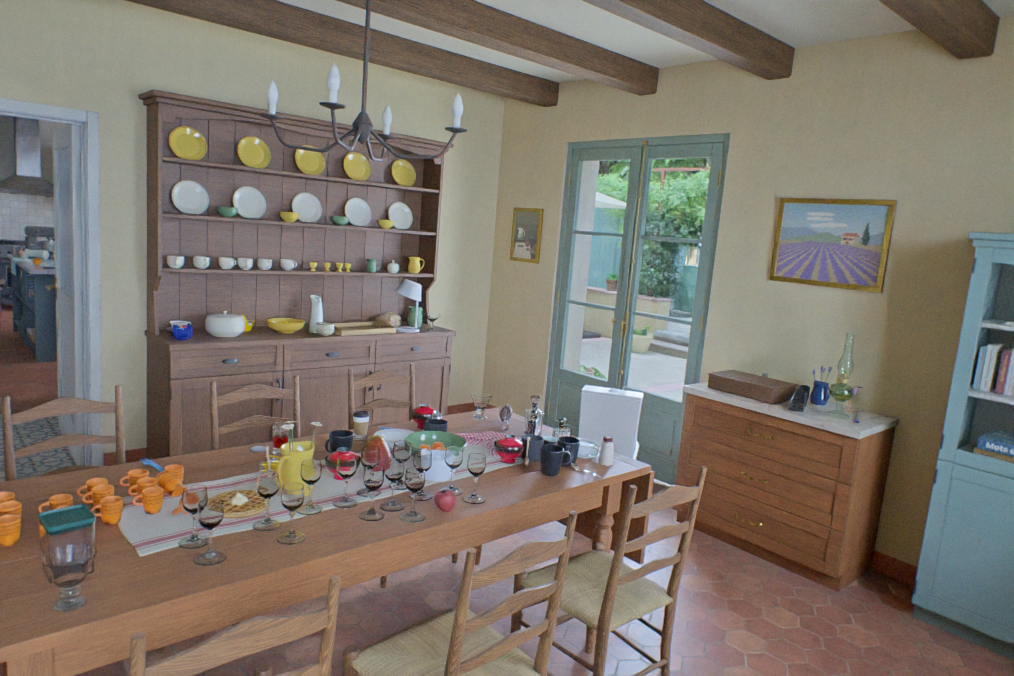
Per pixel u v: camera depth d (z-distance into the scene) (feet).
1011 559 9.335
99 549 5.656
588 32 12.677
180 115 12.667
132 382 13.622
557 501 8.157
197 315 14.185
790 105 12.700
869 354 11.829
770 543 11.665
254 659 8.224
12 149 30.977
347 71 15.537
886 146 11.492
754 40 11.658
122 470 7.337
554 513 8.157
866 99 11.700
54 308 21.748
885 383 11.653
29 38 11.646
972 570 9.687
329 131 14.611
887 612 10.526
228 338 13.412
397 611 9.480
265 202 14.619
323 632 4.550
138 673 3.746
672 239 14.894
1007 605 9.391
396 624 9.173
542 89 16.771
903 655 9.410
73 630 4.606
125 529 6.022
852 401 12.074
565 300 17.355
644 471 8.824
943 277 10.938
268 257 14.980
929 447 11.186
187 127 13.436
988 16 9.907
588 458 8.986
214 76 13.690
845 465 10.670
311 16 12.725
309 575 6.051
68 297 13.728
